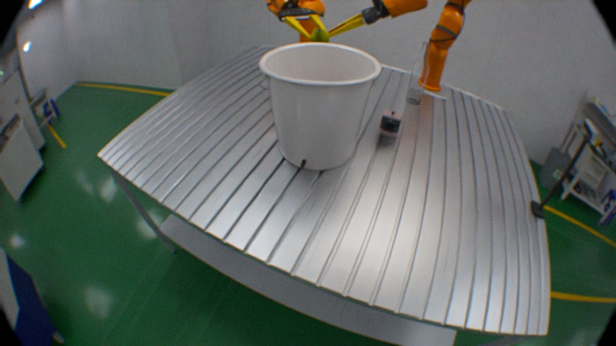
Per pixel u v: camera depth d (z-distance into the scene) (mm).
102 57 2982
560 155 1515
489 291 403
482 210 557
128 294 1057
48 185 1585
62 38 2976
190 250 1085
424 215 553
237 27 2496
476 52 1660
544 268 403
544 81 1382
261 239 510
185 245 1102
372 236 517
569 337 581
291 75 657
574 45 860
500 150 744
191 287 1161
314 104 487
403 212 560
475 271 440
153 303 1055
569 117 1372
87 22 2431
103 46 2752
